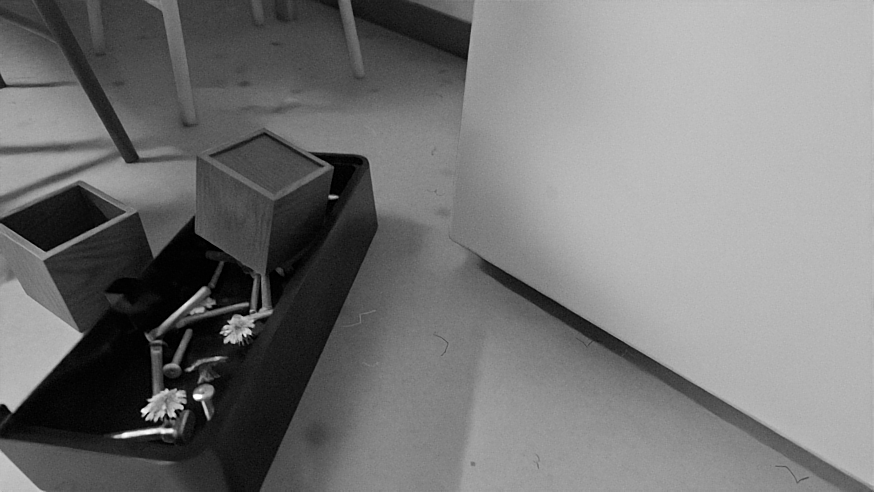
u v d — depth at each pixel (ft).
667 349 1.762
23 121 2.937
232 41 4.071
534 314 2.147
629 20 1.372
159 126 3.019
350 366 1.878
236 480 1.393
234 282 2.055
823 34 1.132
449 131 3.265
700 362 1.701
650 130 1.467
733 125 1.325
